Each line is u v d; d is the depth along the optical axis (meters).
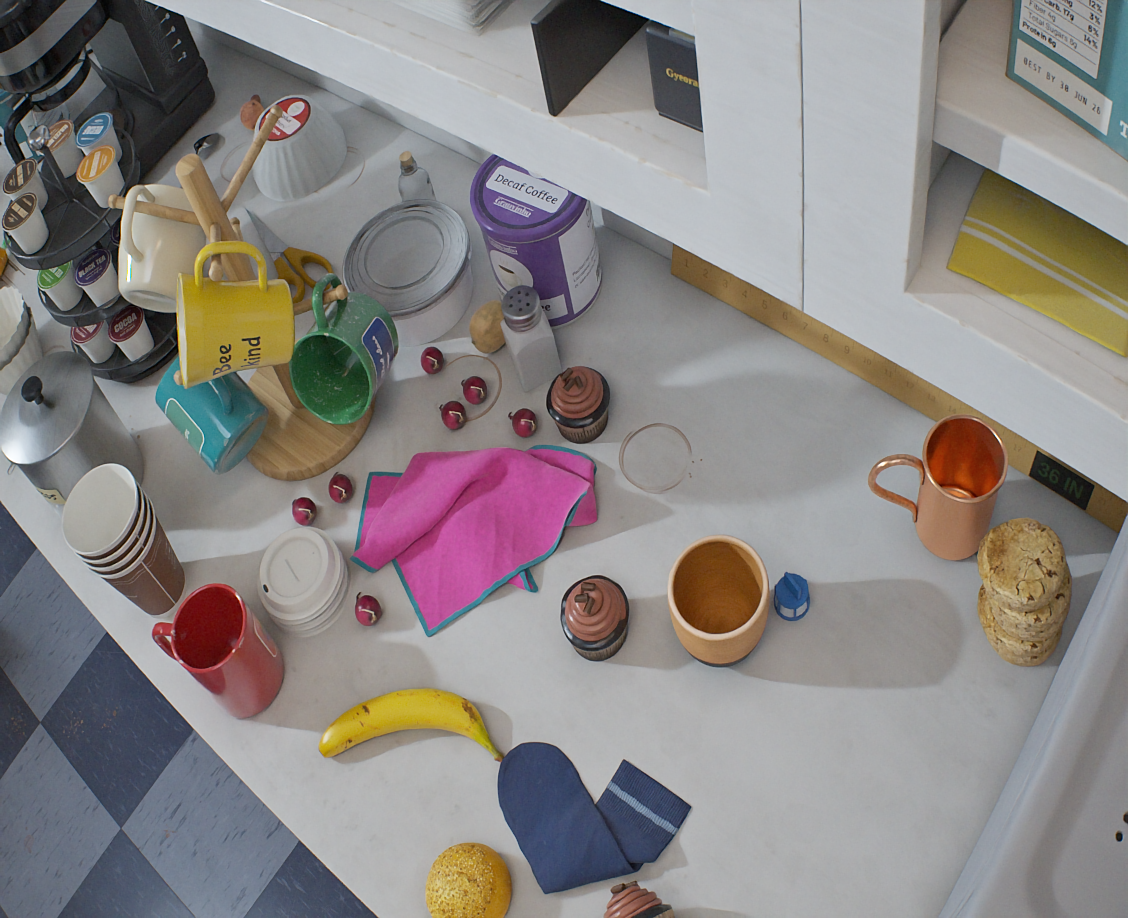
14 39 1.218
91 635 2.083
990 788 0.875
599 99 0.635
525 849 0.928
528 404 1.163
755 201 0.559
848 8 0.429
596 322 1.201
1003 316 0.509
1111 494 0.947
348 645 1.062
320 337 1.135
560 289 1.161
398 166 1.387
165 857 1.822
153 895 1.788
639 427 1.124
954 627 0.954
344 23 0.723
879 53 0.434
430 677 1.029
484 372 1.195
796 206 0.539
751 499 1.060
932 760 0.899
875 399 1.088
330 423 1.101
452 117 0.703
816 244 0.549
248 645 0.982
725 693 0.968
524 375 1.150
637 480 1.094
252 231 1.381
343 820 0.973
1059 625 0.879
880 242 0.514
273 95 1.519
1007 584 0.864
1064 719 0.465
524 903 0.907
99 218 1.130
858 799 0.897
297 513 1.120
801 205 0.536
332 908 1.732
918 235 0.509
